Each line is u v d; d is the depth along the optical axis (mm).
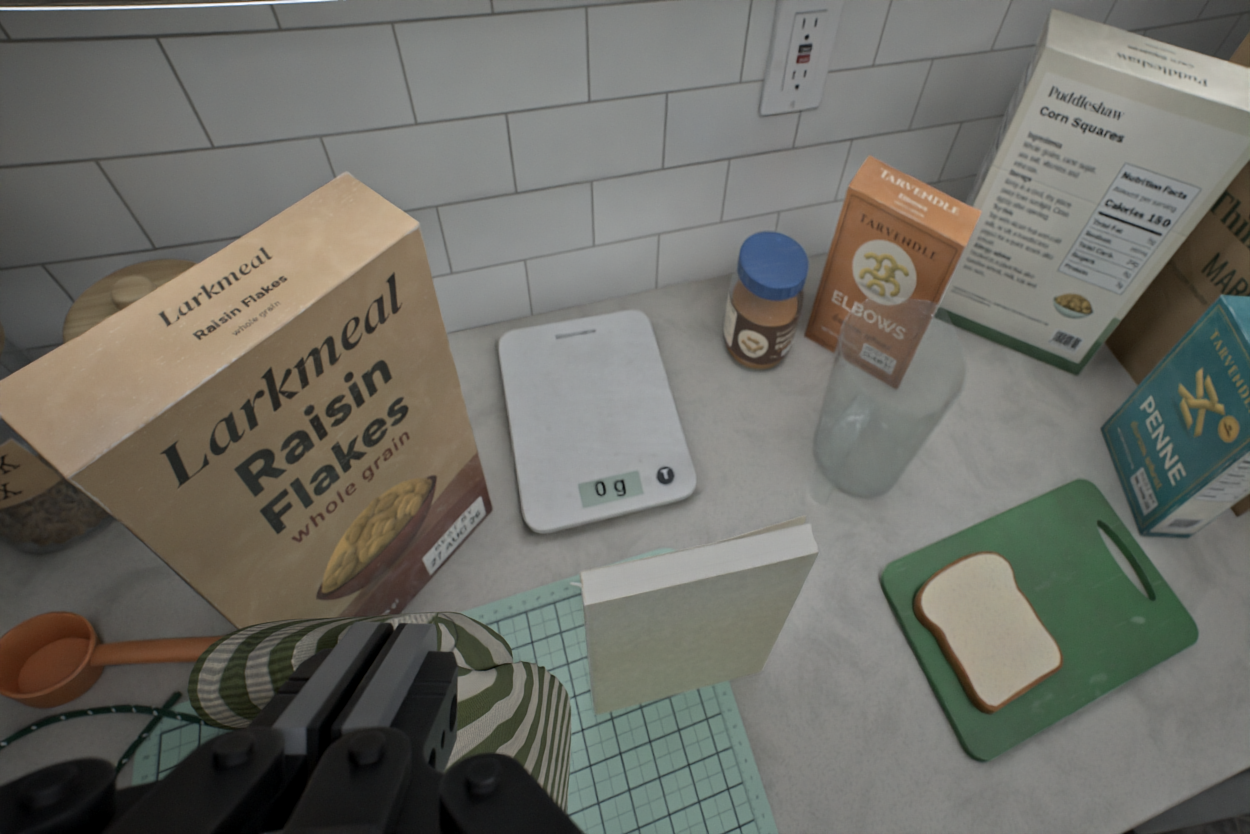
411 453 502
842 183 801
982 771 577
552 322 775
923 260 656
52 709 530
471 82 563
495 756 103
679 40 601
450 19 523
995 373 808
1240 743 614
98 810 91
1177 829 1451
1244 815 1482
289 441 399
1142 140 622
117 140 506
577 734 556
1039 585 660
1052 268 738
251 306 362
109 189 528
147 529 347
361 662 125
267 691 158
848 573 657
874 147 778
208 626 570
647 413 704
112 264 569
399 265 410
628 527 657
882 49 685
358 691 117
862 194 649
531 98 591
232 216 574
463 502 598
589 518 637
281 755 100
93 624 563
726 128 687
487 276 714
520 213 672
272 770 98
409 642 133
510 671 197
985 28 712
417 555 572
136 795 97
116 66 475
